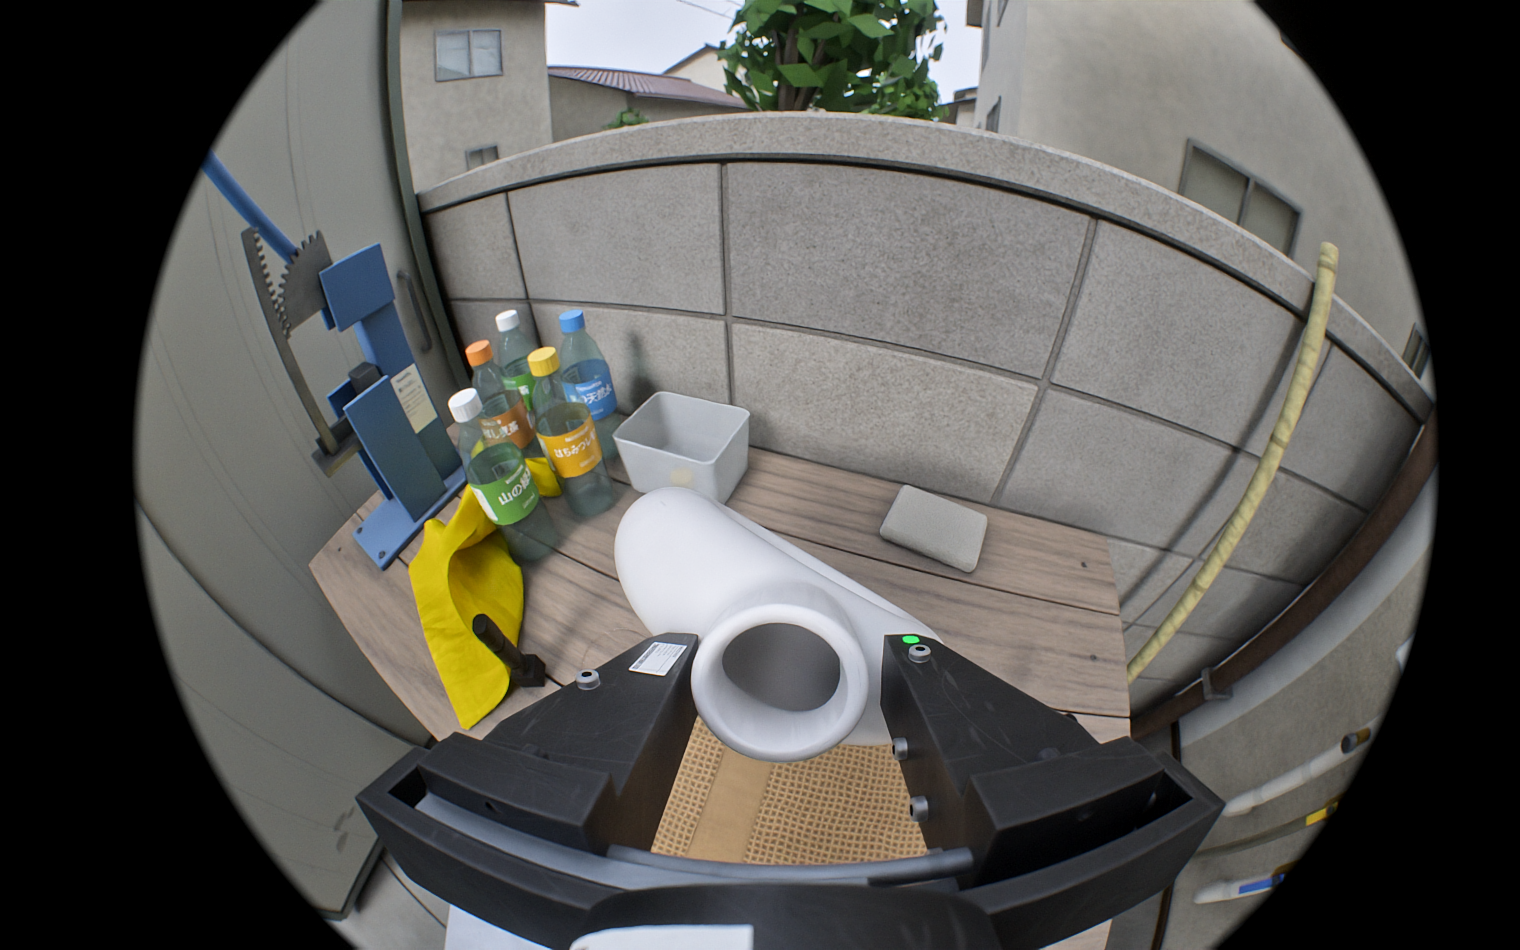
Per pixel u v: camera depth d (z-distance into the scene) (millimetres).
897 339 458
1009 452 489
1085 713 309
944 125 294
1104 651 355
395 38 274
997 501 544
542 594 411
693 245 466
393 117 380
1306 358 207
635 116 7991
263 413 350
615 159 407
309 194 313
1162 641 399
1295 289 201
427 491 468
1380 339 135
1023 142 275
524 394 528
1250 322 261
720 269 476
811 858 232
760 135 351
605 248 505
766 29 1383
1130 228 287
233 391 279
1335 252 137
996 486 527
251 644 294
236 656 251
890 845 237
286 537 416
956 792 55
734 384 585
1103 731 288
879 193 364
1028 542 479
